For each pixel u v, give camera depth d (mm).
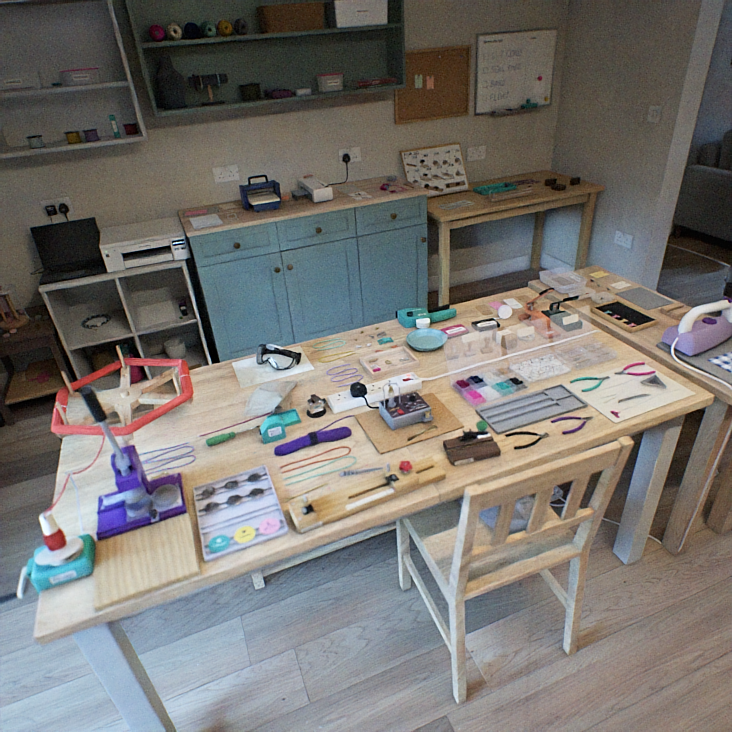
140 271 2848
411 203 3154
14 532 2300
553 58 3573
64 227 2887
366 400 1573
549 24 3461
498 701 1596
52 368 3162
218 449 1503
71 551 1109
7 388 3043
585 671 1652
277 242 2966
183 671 1738
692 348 1686
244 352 3212
